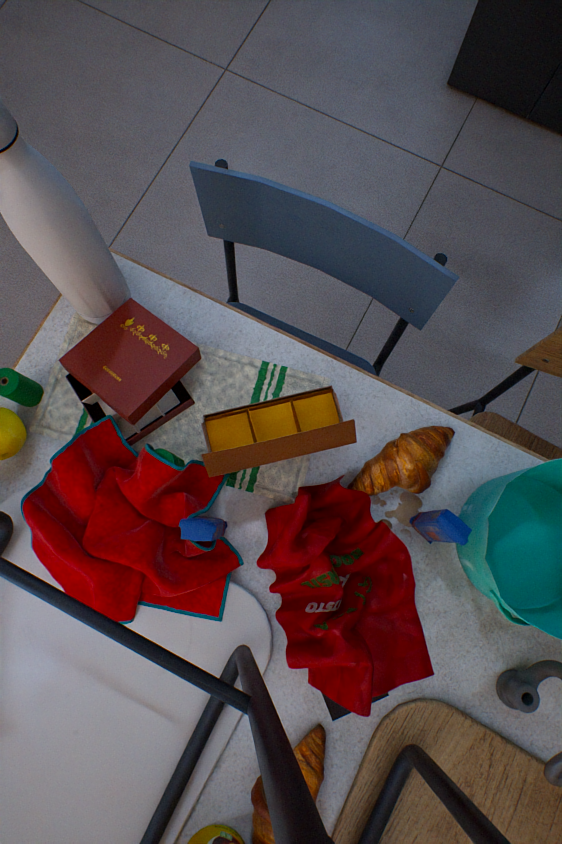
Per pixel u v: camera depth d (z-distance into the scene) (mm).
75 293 572
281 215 711
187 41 1664
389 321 1458
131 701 555
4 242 1506
